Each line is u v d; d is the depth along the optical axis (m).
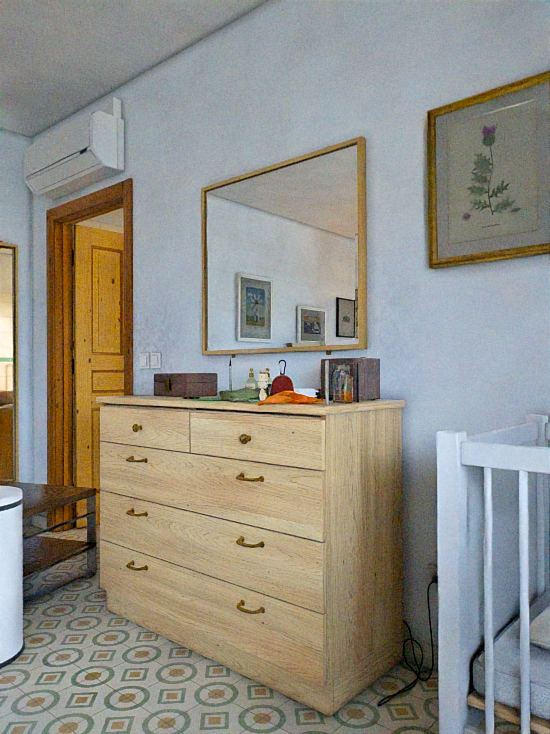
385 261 2.111
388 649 1.968
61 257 3.754
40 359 3.847
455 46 1.935
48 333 3.739
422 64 2.015
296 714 1.720
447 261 1.921
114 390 3.993
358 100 2.189
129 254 3.144
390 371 2.097
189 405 2.071
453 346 1.938
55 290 3.721
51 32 2.715
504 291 1.827
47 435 3.746
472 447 1.222
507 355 1.820
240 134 2.607
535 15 1.766
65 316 3.760
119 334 4.023
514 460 1.165
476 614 1.349
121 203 3.315
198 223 2.795
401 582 2.041
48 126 3.745
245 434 1.861
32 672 1.971
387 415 1.976
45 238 3.804
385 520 1.960
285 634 1.781
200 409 2.110
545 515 1.698
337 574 1.742
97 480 3.891
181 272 2.880
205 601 2.025
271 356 2.481
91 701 1.795
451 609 1.237
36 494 2.790
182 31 2.712
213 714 1.723
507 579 1.508
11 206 3.828
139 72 3.080
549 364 1.738
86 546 2.871
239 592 1.914
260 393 1.950
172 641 2.193
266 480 1.834
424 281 2.009
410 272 2.044
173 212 2.922
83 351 3.820
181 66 2.882
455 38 1.935
